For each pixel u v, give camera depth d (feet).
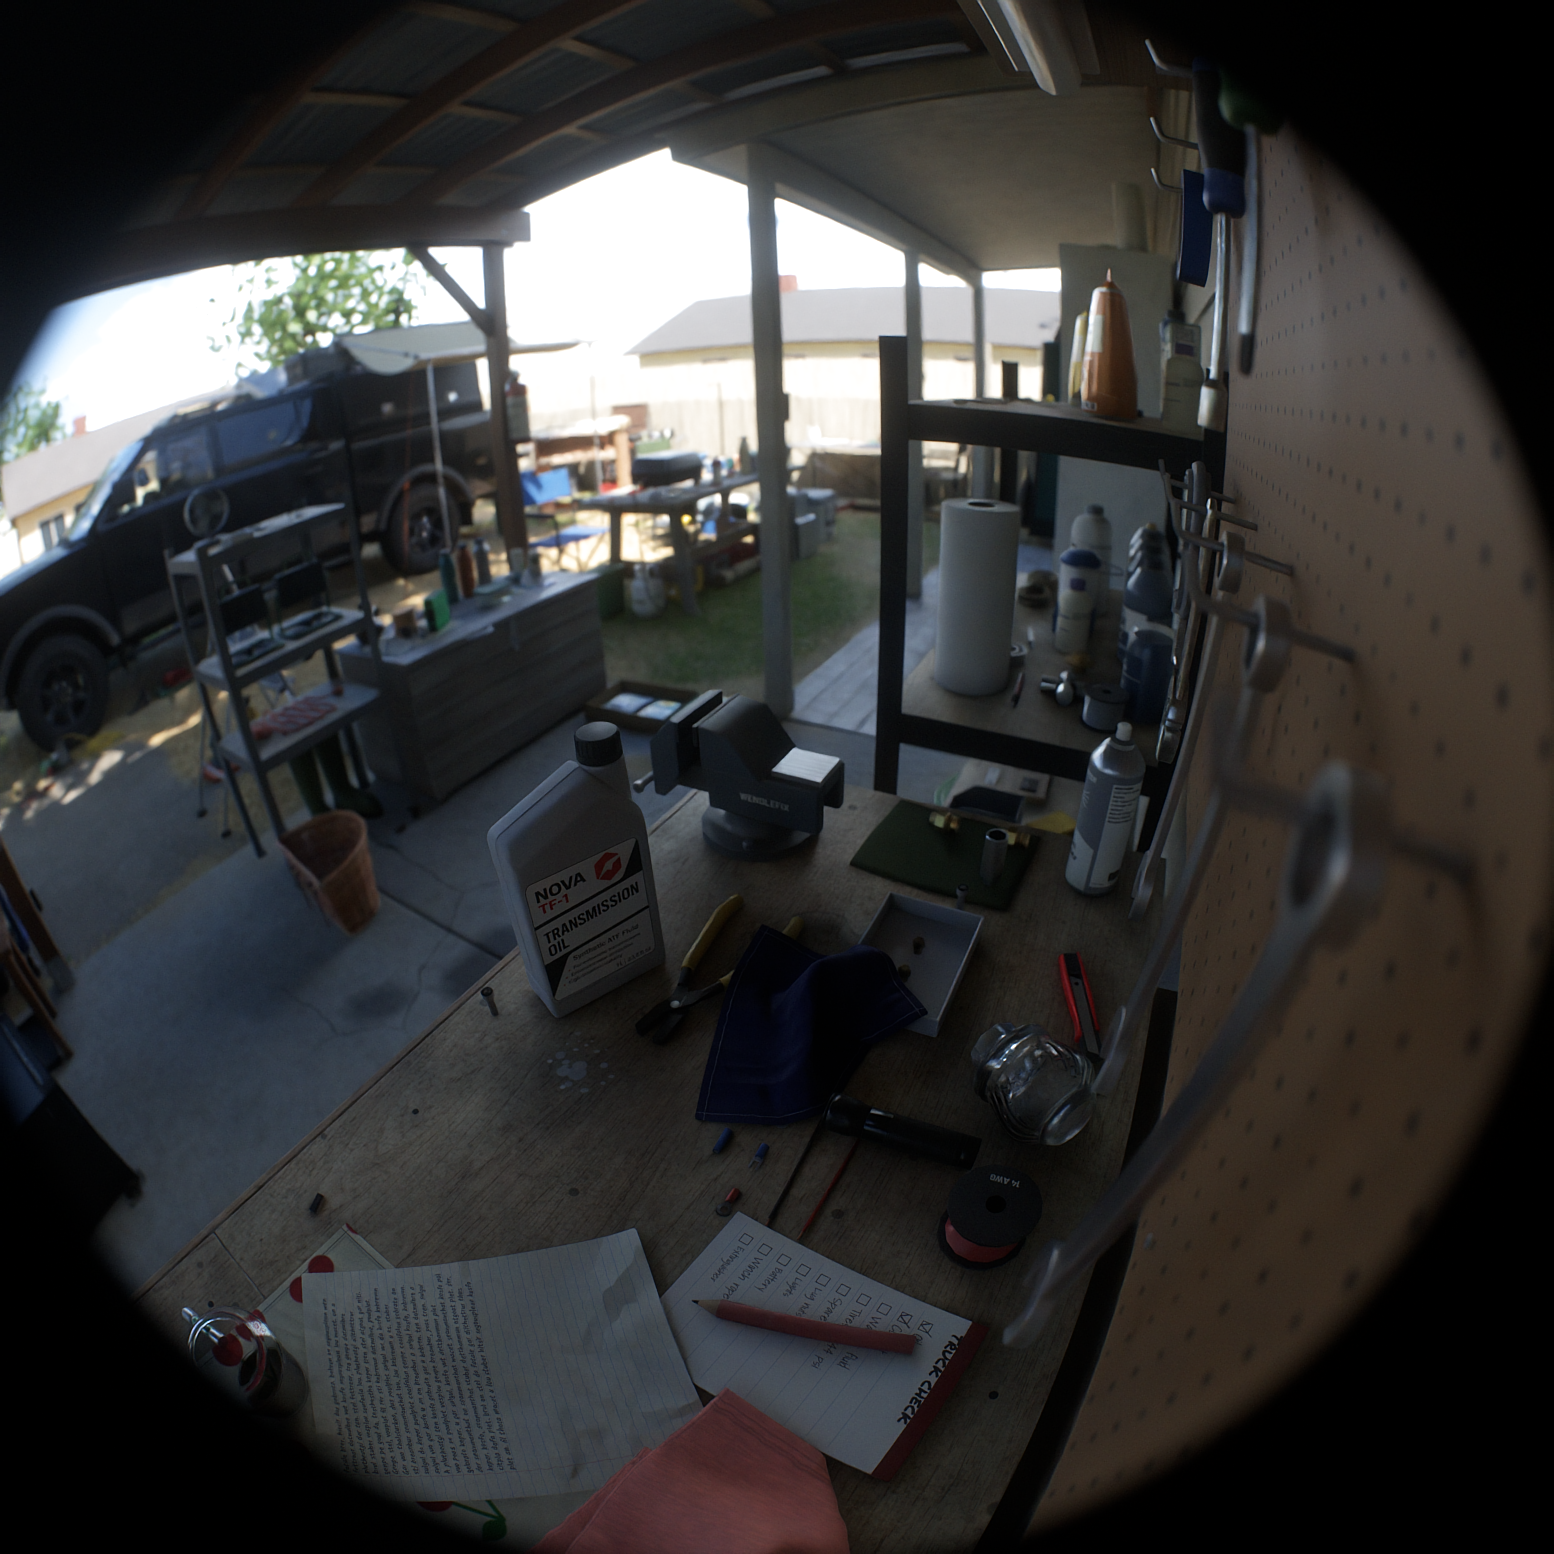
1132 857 2.826
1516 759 0.274
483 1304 1.350
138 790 9.627
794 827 2.906
